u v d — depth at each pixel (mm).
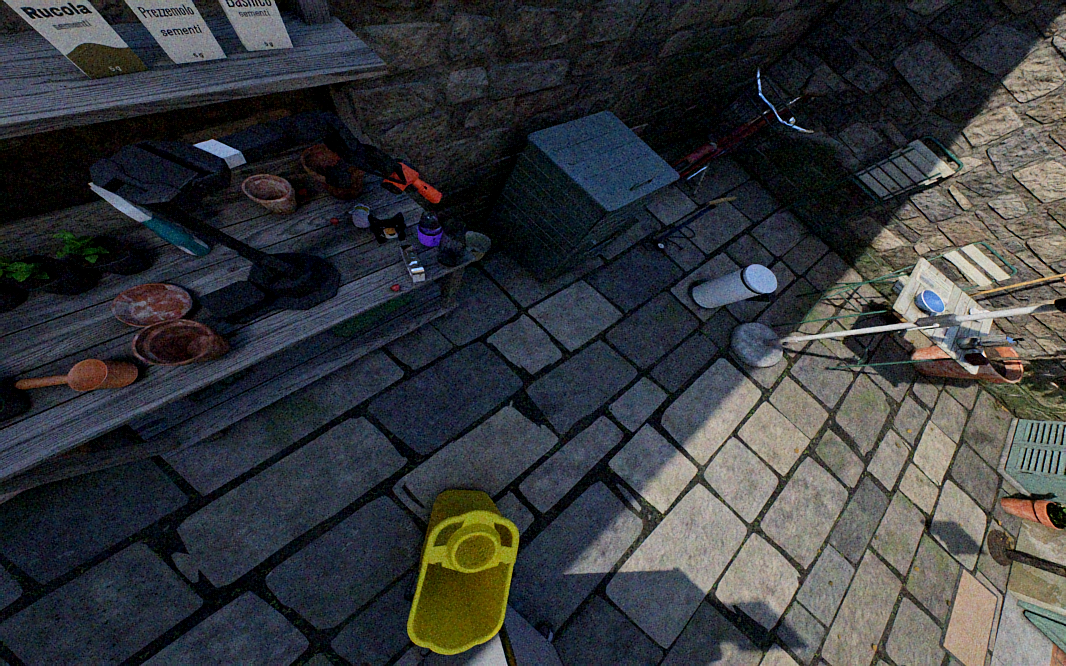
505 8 812
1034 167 1943
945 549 2211
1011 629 2153
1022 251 2211
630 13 1059
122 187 391
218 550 1217
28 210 640
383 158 646
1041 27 1637
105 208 678
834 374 2450
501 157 1456
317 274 784
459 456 1549
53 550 1104
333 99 713
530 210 1570
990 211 2184
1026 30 1671
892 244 2649
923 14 1829
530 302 1919
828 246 2962
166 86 462
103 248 646
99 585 1108
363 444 1455
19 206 626
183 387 680
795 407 2237
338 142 594
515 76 1033
